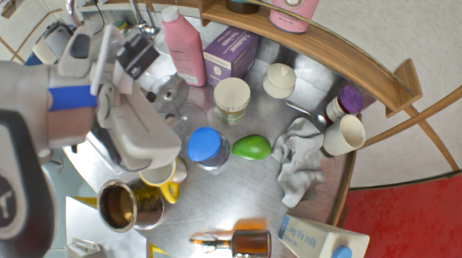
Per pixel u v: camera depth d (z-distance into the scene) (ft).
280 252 0.970
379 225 1.796
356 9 0.646
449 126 0.549
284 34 0.848
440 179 0.872
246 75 1.486
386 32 0.614
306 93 1.426
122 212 0.988
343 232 0.533
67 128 0.325
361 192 2.825
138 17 1.352
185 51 1.007
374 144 1.608
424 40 0.410
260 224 1.056
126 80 0.518
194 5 1.277
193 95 1.413
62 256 2.709
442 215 0.599
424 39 0.406
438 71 0.437
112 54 1.900
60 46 1.313
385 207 1.882
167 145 0.561
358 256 0.452
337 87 1.287
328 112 1.254
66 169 3.958
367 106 1.214
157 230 1.028
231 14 0.917
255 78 1.474
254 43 1.198
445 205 0.614
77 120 0.350
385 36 0.642
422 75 0.587
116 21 1.815
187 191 1.141
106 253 1.052
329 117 1.259
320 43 0.836
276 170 1.192
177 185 1.086
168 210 1.087
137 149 0.456
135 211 0.729
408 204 1.367
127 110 0.561
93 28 2.014
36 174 0.175
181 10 1.404
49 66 0.276
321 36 0.864
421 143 0.985
